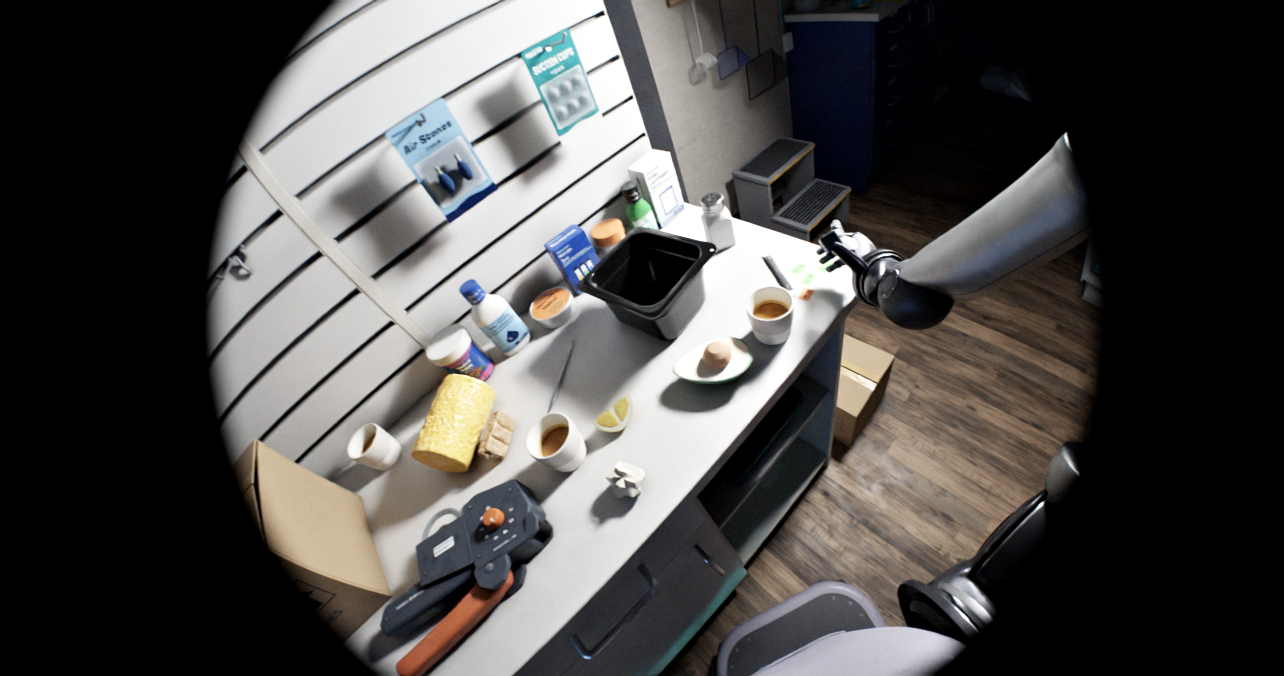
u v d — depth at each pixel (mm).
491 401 603
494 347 727
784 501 1124
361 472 621
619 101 716
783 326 512
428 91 510
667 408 533
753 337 567
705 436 491
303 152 438
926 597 179
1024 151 1907
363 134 479
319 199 474
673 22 1380
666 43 1401
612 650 606
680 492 455
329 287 525
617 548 433
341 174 481
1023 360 1240
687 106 1593
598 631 528
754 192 1797
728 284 652
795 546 1126
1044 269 1427
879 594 974
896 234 1804
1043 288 1378
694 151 1724
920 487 1115
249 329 465
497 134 600
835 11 1528
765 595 1064
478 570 416
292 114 410
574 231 696
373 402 635
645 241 661
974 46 2115
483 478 546
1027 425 1106
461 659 390
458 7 485
